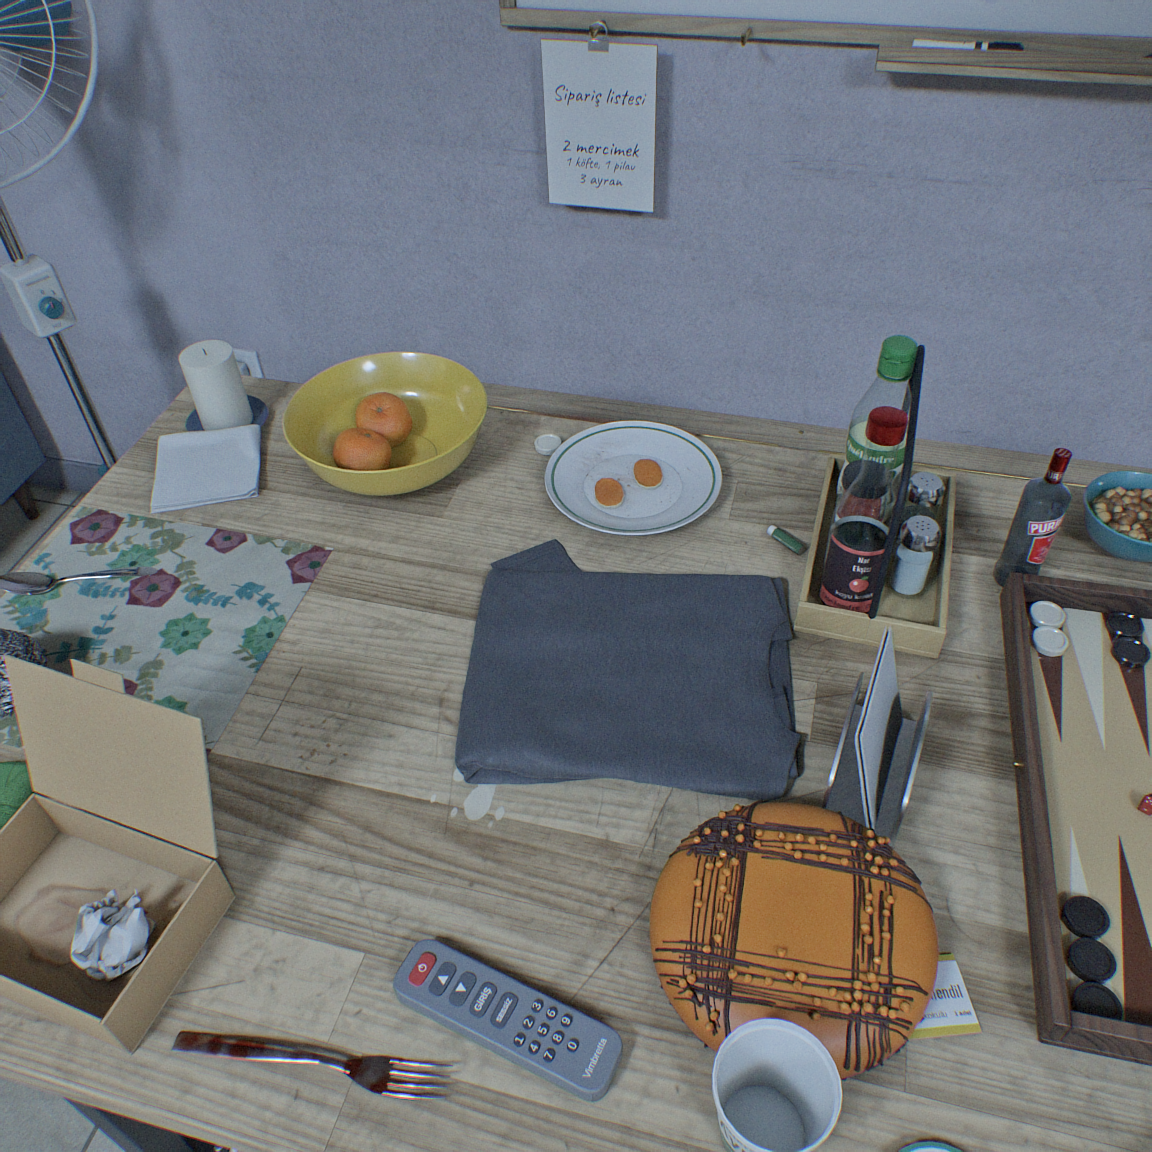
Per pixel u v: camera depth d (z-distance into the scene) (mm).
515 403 1730
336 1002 715
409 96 1474
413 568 1023
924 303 1487
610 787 832
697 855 738
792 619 957
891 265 1460
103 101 1611
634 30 1312
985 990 706
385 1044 693
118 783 739
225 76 1527
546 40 1322
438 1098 661
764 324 1579
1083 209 1340
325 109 1522
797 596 978
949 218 1393
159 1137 1211
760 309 1563
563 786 835
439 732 878
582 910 757
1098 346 1463
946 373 1556
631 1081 671
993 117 1291
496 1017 685
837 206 1422
